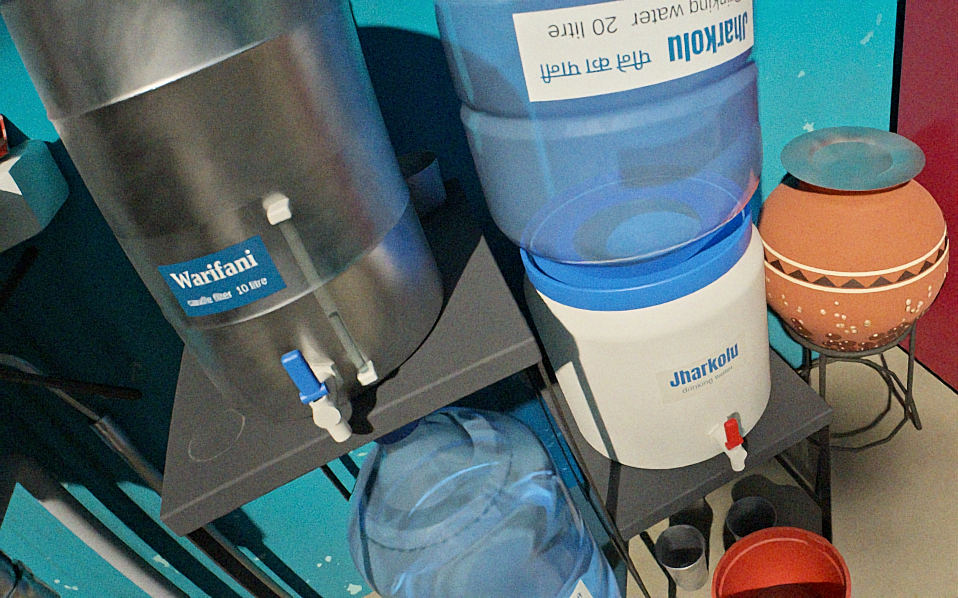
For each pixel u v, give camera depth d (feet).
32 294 1.117
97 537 1.385
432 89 1.897
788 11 2.744
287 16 0.849
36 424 1.223
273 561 2.170
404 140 1.912
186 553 1.828
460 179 2.137
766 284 2.663
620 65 1.297
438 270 1.534
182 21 0.672
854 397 4.013
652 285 1.745
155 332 1.493
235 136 0.825
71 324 1.248
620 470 2.203
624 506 2.088
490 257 1.685
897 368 4.232
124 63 0.626
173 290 0.874
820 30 2.918
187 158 0.770
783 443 2.399
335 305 1.119
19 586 0.901
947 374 3.937
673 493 2.149
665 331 1.823
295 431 1.141
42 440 1.252
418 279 1.366
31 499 1.254
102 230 1.245
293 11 0.859
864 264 2.479
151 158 0.726
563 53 1.233
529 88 1.270
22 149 0.917
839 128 2.801
